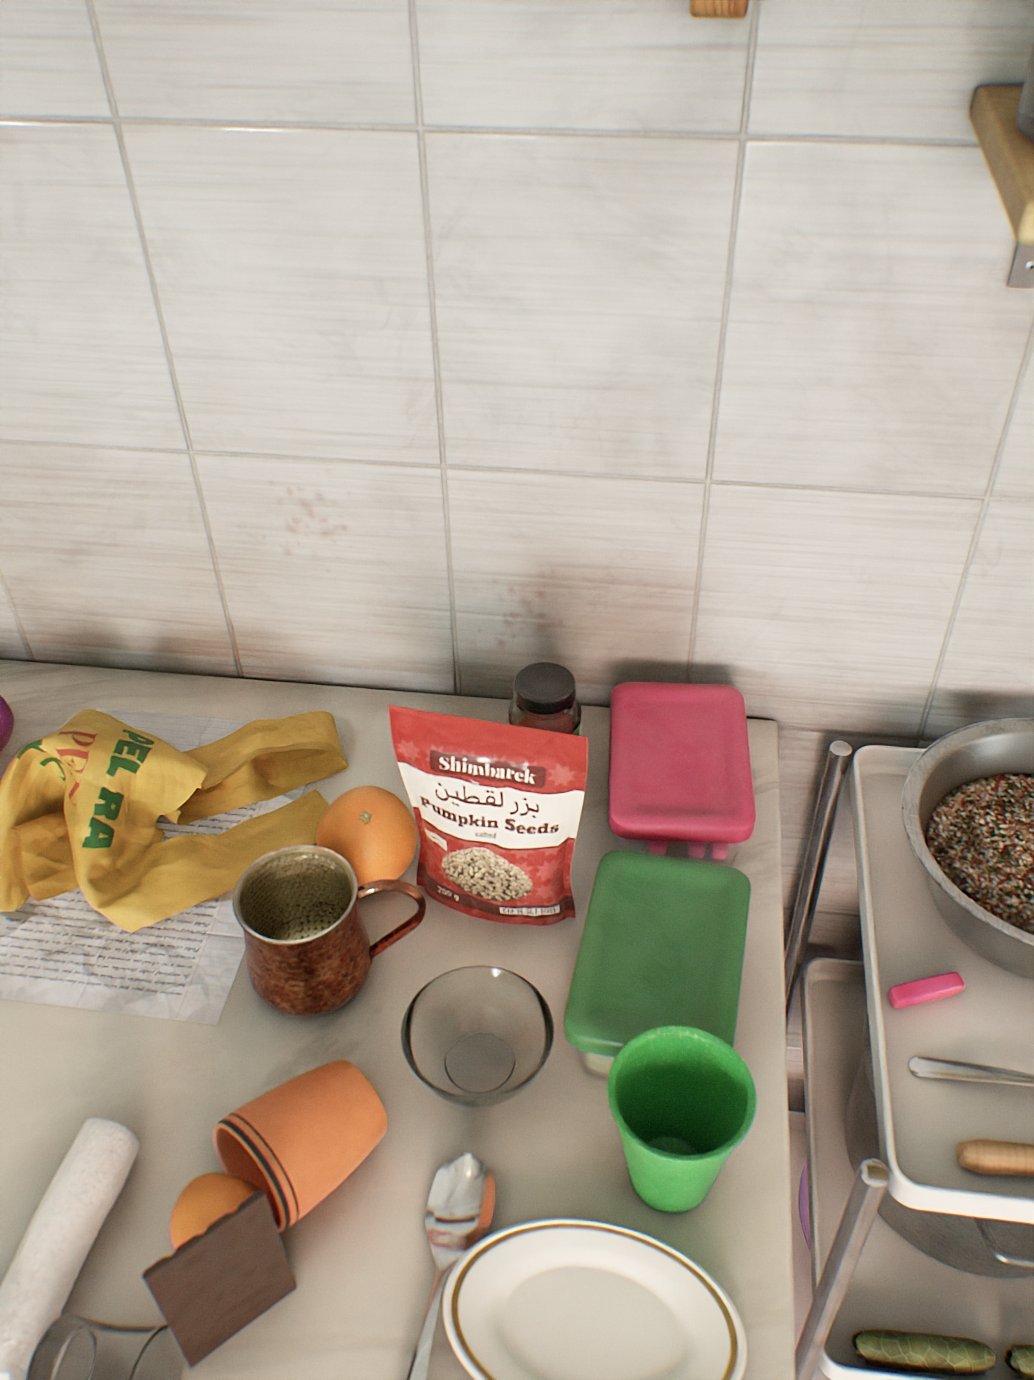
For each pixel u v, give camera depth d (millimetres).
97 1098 830
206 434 968
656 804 929
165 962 909
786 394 878
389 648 1093
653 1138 793
